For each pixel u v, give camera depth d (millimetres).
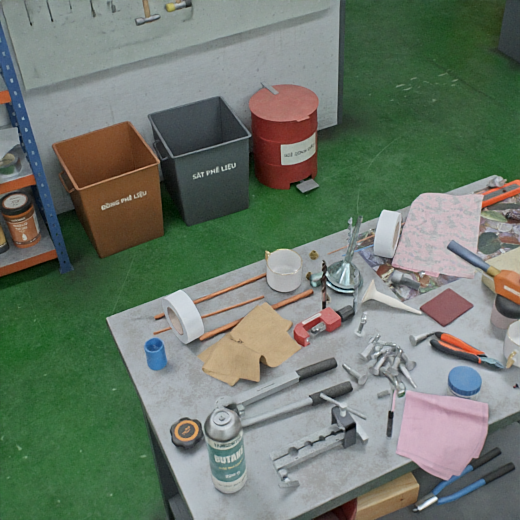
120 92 3334
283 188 3584
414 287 1844
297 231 3355
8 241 3212
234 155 3265
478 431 1547
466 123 3902
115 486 2473
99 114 3352
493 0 4927
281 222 3408
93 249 3352
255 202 3528
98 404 2720
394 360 1660
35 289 3185
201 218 3421
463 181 3546
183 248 3318
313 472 1501
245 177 3368
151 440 2051
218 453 1394
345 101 4138
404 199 3474
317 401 1604
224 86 3545
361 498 2096
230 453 1395
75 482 2494
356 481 1481
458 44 4527
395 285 1868
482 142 3768
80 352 2908
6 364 2889
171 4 3104
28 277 3243
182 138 3537
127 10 3102
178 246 3330
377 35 4682
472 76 4244
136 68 3302
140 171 3111
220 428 1369
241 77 3557
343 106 4101
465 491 2167
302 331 1736
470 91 4129
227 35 3362
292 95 3477
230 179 3342
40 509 2432
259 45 3500
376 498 2094
